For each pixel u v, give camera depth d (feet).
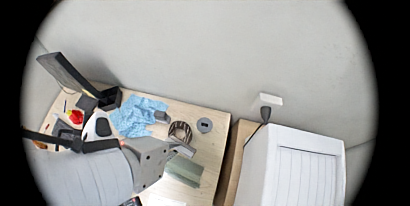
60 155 0.221
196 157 1.480
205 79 1.285
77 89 1.475
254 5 0.539
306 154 0.929
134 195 1.222
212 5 0.616
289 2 0.438
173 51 1.048
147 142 0.629
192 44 0.931
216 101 1.620
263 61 0.871
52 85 1.881
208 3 0.610
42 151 0.171
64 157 0.226
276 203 0.753
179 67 1.225
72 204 0.164
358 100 0.674
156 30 0.876
